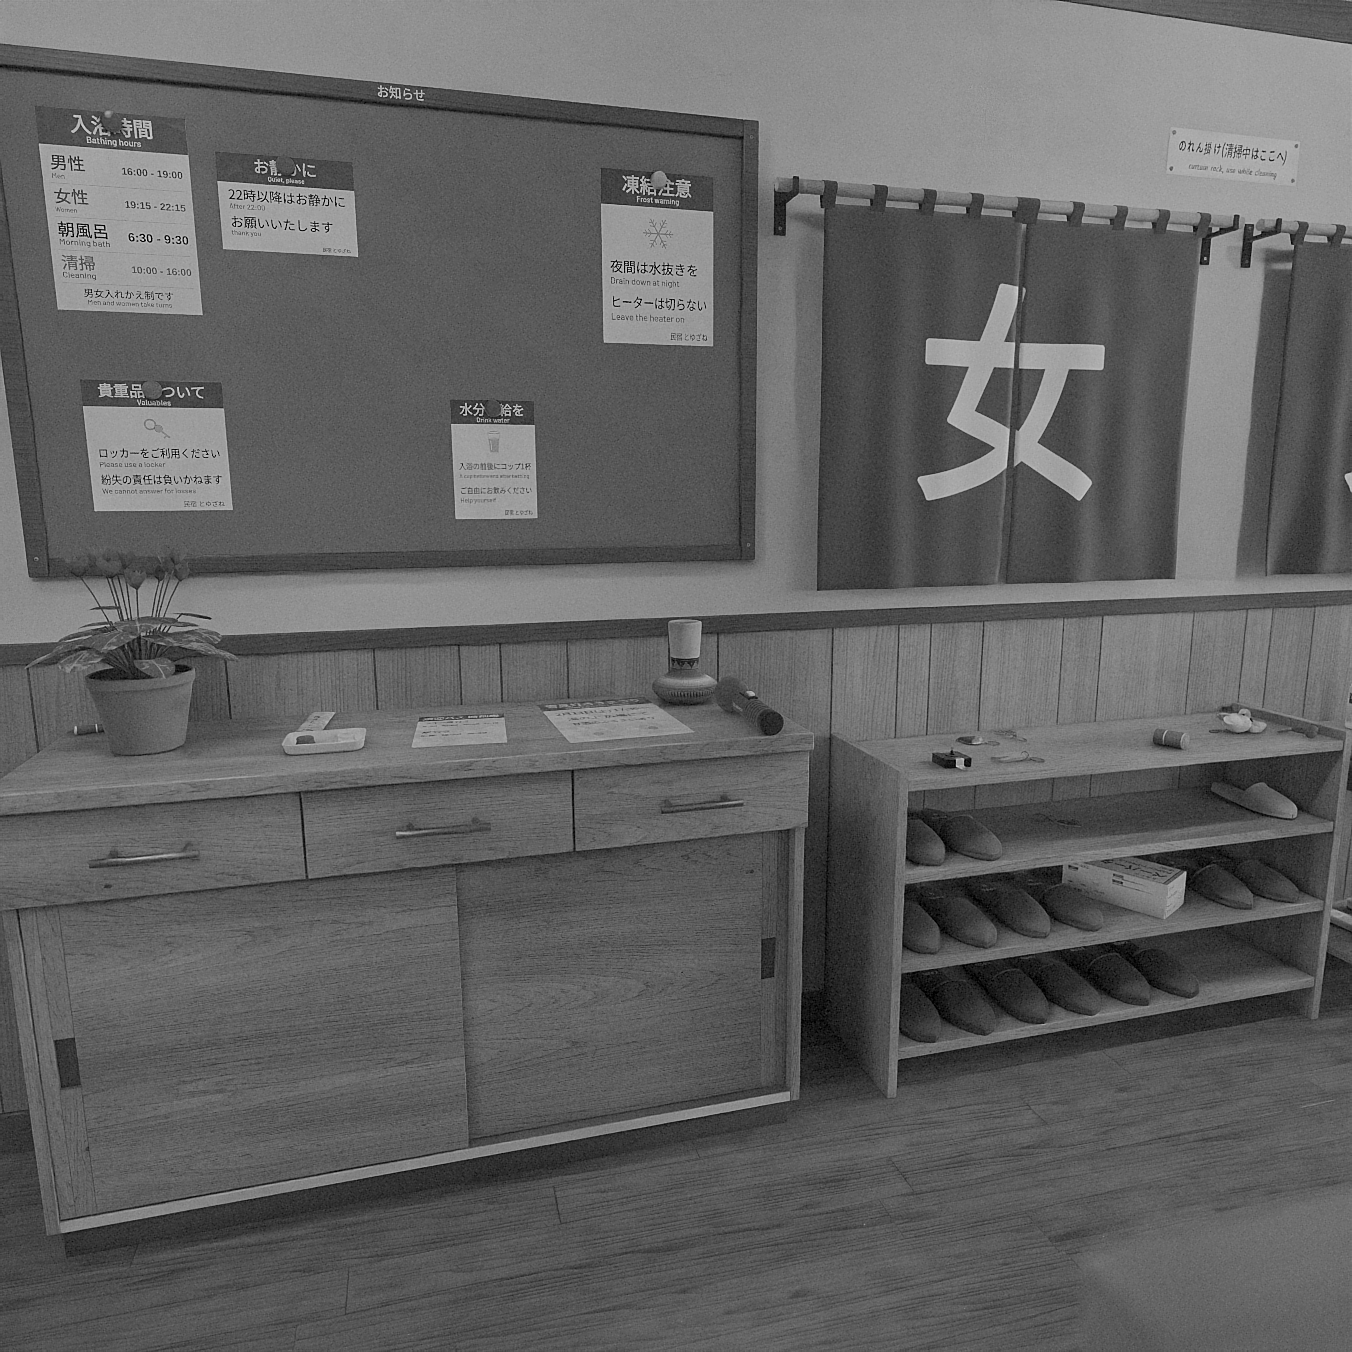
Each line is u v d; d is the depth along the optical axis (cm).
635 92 171.9
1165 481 208.8
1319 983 213.5
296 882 144.5
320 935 146.8
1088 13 192.1
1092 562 206.5
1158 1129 178.2
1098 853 191.3
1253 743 201.5
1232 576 225.1
